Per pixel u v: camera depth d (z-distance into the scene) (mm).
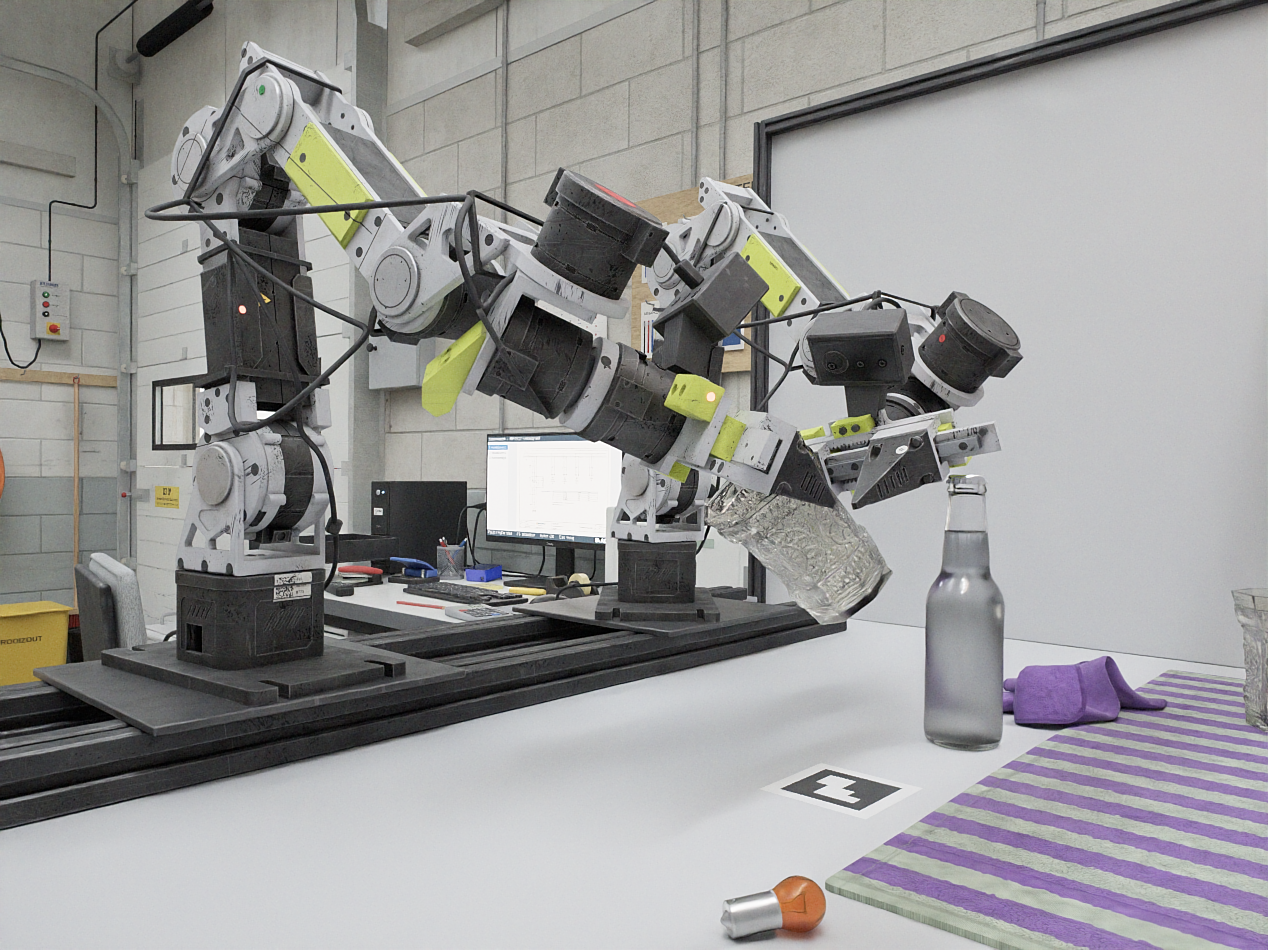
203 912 419
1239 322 978
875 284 1256
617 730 720
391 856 482
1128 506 1050
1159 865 471
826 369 696
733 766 636
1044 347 1110
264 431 667
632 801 566
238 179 667
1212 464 995
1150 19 1018
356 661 692
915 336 1218
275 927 406
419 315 564
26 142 4849
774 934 405
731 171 2475
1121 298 1054
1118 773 616
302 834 509
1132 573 1048
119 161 5065
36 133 4882
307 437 657
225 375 650
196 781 584
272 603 676
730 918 397
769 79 2393
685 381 521
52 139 4937
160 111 4968
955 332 718
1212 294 994
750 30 2432
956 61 2064
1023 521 1127
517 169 3047
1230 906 426
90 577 1647
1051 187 1103
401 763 634
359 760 639
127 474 5128
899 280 1233
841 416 1291
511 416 3073
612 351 549
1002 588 1145
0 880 448
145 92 5103
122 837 502
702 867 473
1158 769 625
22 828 512
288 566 690
